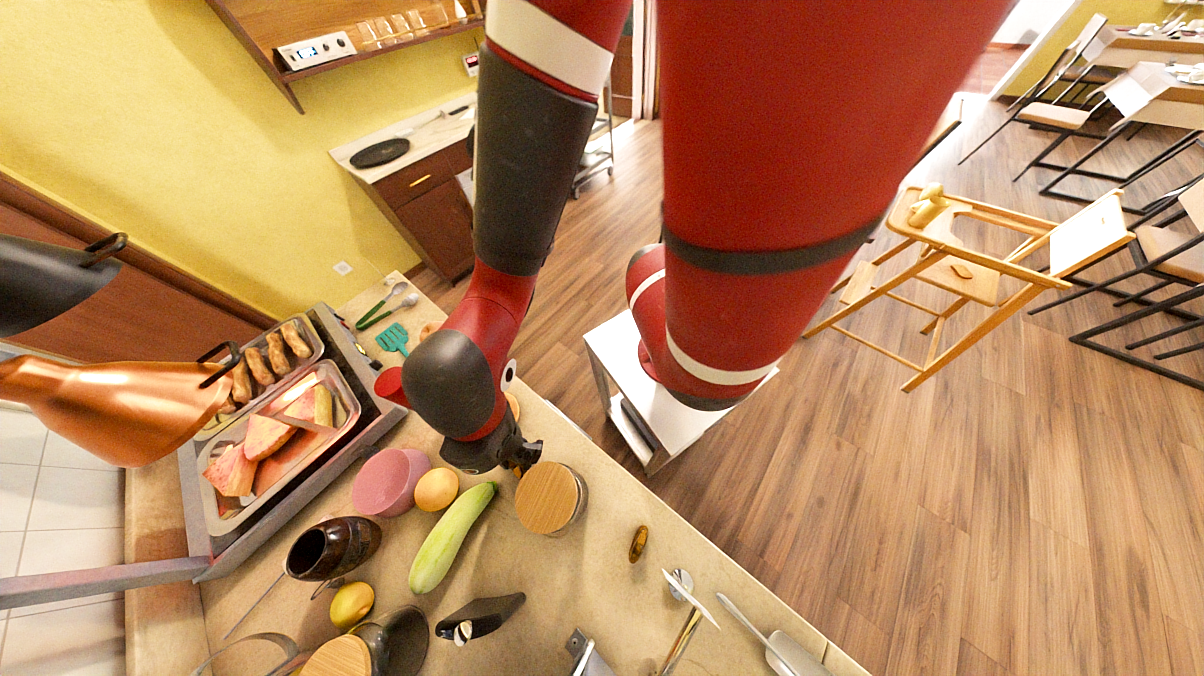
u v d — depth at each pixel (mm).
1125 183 2021
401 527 474
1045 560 931
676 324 194
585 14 146
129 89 971
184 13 981
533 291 364
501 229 250
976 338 1023
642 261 393
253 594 433
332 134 1471
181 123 1094
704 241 113
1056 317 1477
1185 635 782
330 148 1493
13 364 268
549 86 168
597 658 340
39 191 900
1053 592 882
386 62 1492
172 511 496
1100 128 2643
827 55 58
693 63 69
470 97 1884
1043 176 2246
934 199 948
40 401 282
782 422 1319
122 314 1087
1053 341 1399
